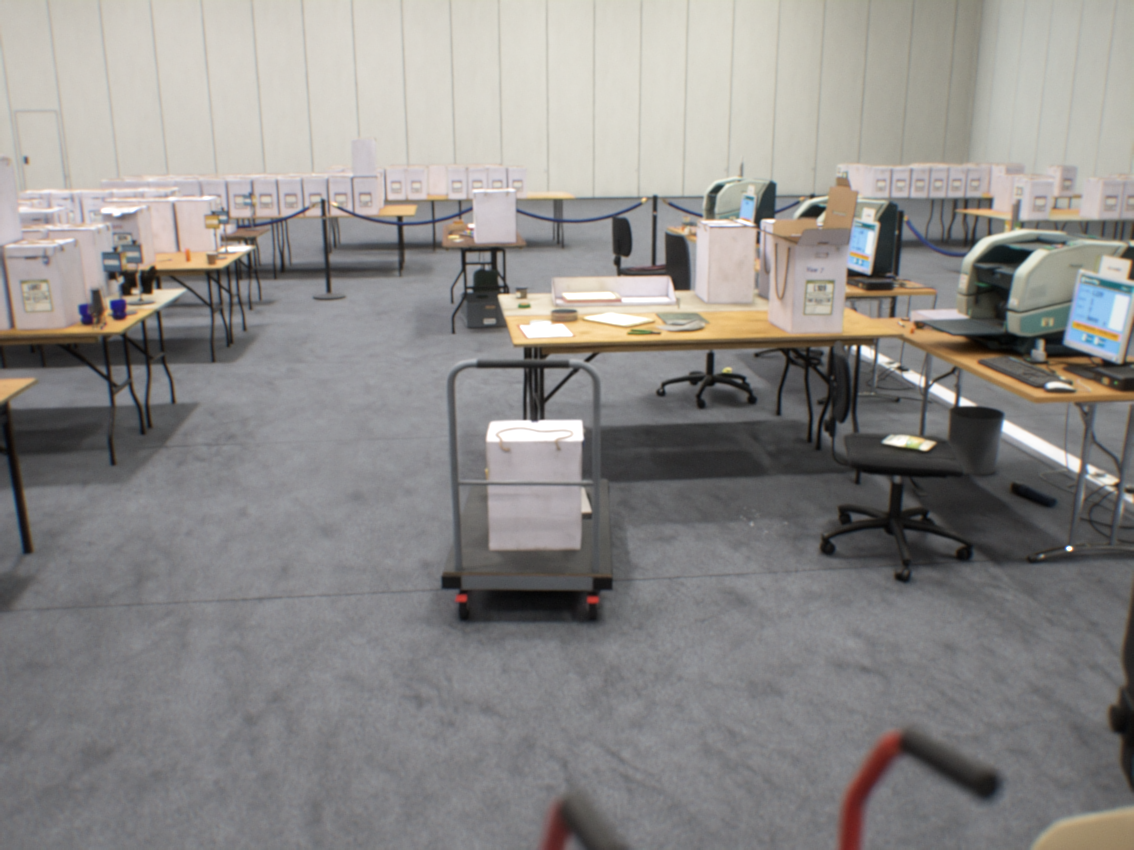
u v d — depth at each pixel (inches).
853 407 196.95
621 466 207.52
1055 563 160.63
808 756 111.78
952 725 117.33
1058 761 110.39
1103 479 192.45
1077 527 159.63
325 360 302.39
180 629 140.54
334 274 478.32
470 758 111.73
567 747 113.67
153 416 244.49
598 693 124.53
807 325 186.37
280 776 108.58
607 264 508.69
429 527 176.31
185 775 108.69
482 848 97.67
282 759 111.53
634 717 119.42
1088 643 135.65
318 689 125.52
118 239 289.57
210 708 121.35
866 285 242.49
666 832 99.81
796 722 118.21
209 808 103.38
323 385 273.20
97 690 125.17
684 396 260.83
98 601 148.84
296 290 432.10
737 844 98.06
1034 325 169.78
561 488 144.53
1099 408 248.61
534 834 99.61
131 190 373.83
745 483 197.40
